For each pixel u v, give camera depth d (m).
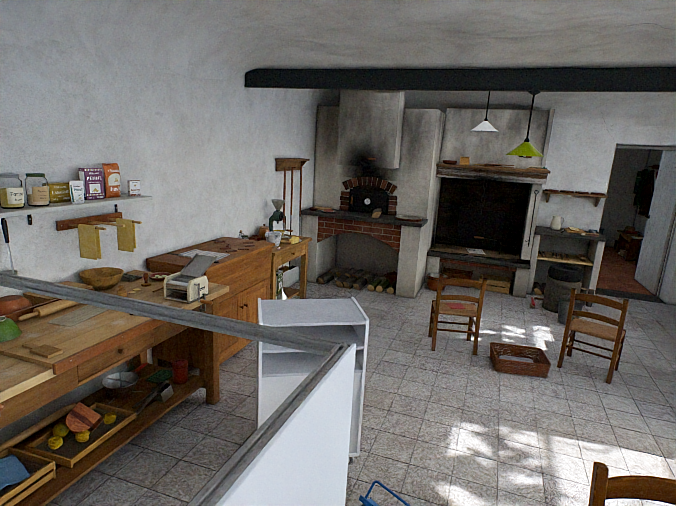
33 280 0.861
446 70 3.738
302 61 4.103
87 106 2.796
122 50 2.977
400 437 2.963
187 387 3.093
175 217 3.680
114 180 2.903
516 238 6.575
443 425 3.121
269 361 2.569
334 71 4.054
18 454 2.283
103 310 2.465
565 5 2.781
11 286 0.866
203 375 3.495
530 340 4.655
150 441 2.793
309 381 0.552
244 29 3.590
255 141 4.687
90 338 2.135
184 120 3.632
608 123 5.936
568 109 5.973
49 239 2.674
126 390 2.905
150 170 3.354
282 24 3.452
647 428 3.243
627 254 8.663
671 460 2.914
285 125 5.266
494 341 4.576
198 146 3.837
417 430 3.048
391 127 5.494
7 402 1.793
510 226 6.568
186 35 3.348
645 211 8.695
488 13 2.990
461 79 3.720
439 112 5.700
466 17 3.068
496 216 6.584
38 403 1.919
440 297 4.182
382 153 5.596
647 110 5.691
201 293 2.802
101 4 2.669
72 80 2.683
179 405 3.179
